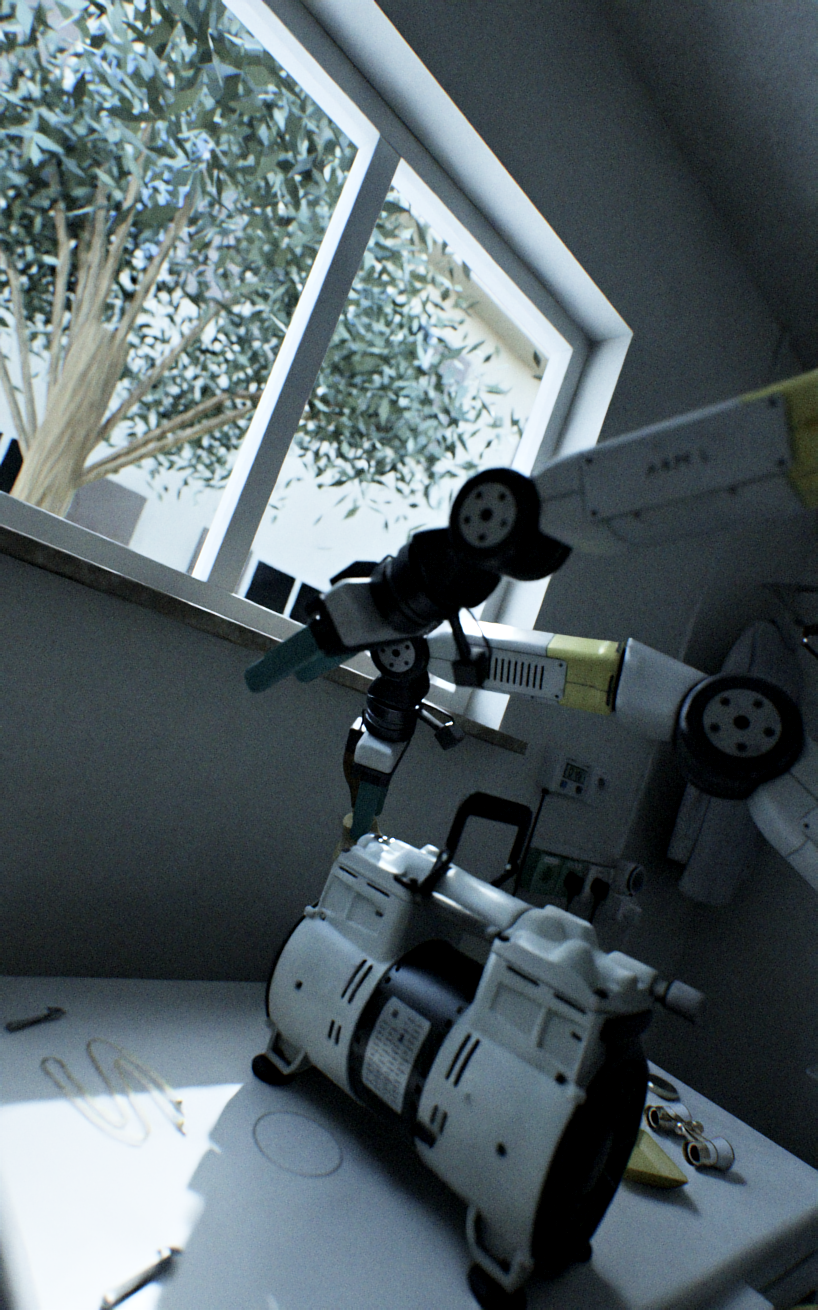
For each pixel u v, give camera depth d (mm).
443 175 1201
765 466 378
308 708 1070
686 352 1573
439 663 754
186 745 953
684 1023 1961
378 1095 589
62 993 691
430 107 1093
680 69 1296
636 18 1239
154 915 960
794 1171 889
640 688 666
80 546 922
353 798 898
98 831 894
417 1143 559
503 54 1118
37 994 674
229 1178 521
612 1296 543
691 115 1372
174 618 856
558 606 1419
